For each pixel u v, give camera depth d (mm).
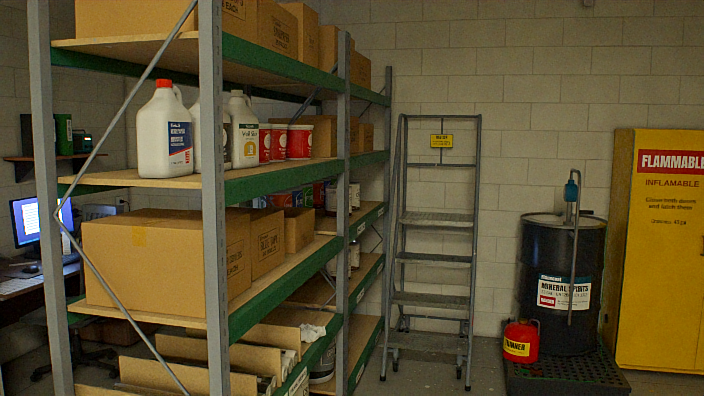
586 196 3629
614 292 3357
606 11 3441
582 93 3548
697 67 3346
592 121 3556
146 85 4368
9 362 3328
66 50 1464
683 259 3102
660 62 3399
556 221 3372
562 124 3607
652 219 3119
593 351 3296
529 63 3608
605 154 3563
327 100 3999
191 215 1646
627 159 3198
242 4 1583
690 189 3043
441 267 3951
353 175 4026
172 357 1974
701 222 3050
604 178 3584
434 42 3748
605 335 3518
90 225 1488
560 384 2903
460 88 3746
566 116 3594
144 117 1411
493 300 3886
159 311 1467
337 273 2640
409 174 3919
